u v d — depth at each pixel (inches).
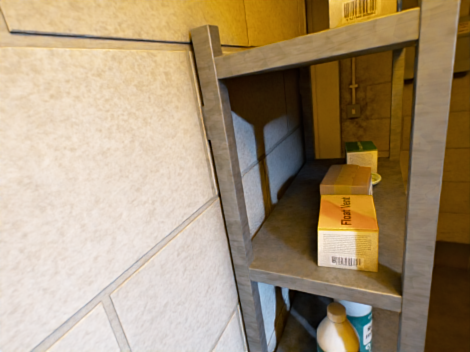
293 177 34.23
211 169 17.27
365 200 18.95
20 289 8.04
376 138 75.53
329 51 11.98
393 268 16.62
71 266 9.38
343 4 12.85
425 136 11.43
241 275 19.52
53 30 8.71
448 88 10.52
